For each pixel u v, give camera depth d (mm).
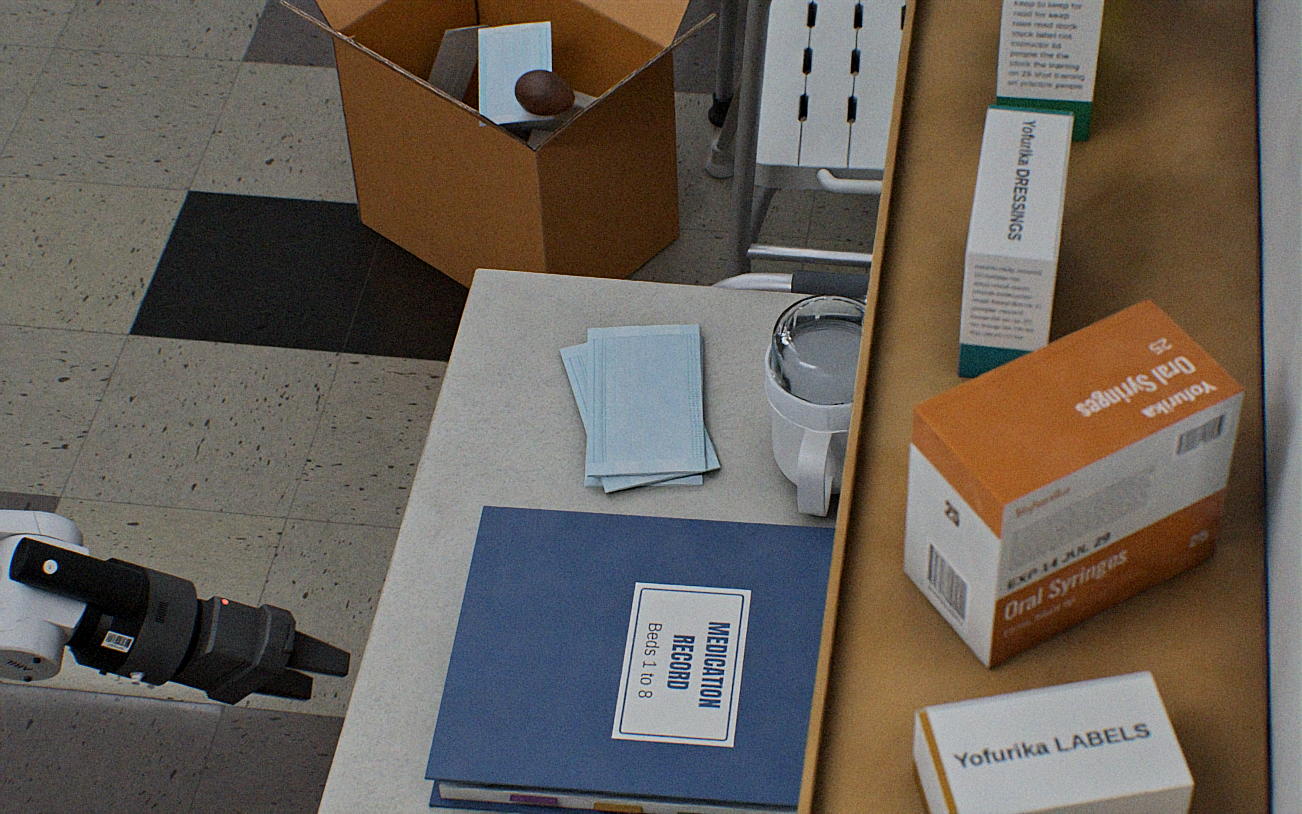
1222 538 1400
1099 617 1364
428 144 3444
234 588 3226
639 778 1864
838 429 2020
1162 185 1603
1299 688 1220
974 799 1225
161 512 3319
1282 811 1244
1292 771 1220
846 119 3140
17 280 3636
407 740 1940
